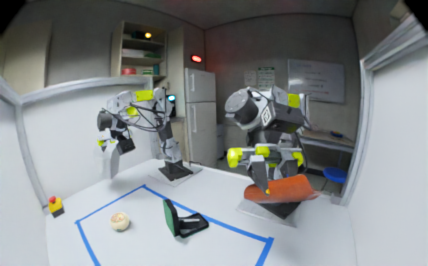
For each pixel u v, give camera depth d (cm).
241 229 40.8
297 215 42.4
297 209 45.2
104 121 38.9
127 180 69.8
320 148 197.7
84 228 35.9
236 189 61.4
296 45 157.7
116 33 100.2
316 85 167.2
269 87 211.9
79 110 50.4
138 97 47.2
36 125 31.7
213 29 215.9
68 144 49.0
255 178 25.5
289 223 39.8
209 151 221.2
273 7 128.6
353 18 73.7
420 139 7.8
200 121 190.4
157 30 131.1
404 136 12.8
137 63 143.4
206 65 257.7
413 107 8.6
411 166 10.5
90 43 89.4
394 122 16.4
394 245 10.4
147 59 137.7
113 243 33.2
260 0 116.9
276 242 34.9
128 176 74.1
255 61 206.0
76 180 55.2
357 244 25.1
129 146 49.7
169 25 163.7
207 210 49.6
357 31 81.0
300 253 30.0
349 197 40.5
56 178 44.9
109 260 27.6
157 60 149.0
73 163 52.9
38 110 30.8
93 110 57.2
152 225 42.2
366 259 17.7
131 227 40.4
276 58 185.2
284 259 29.4
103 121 38.6
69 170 51.2
